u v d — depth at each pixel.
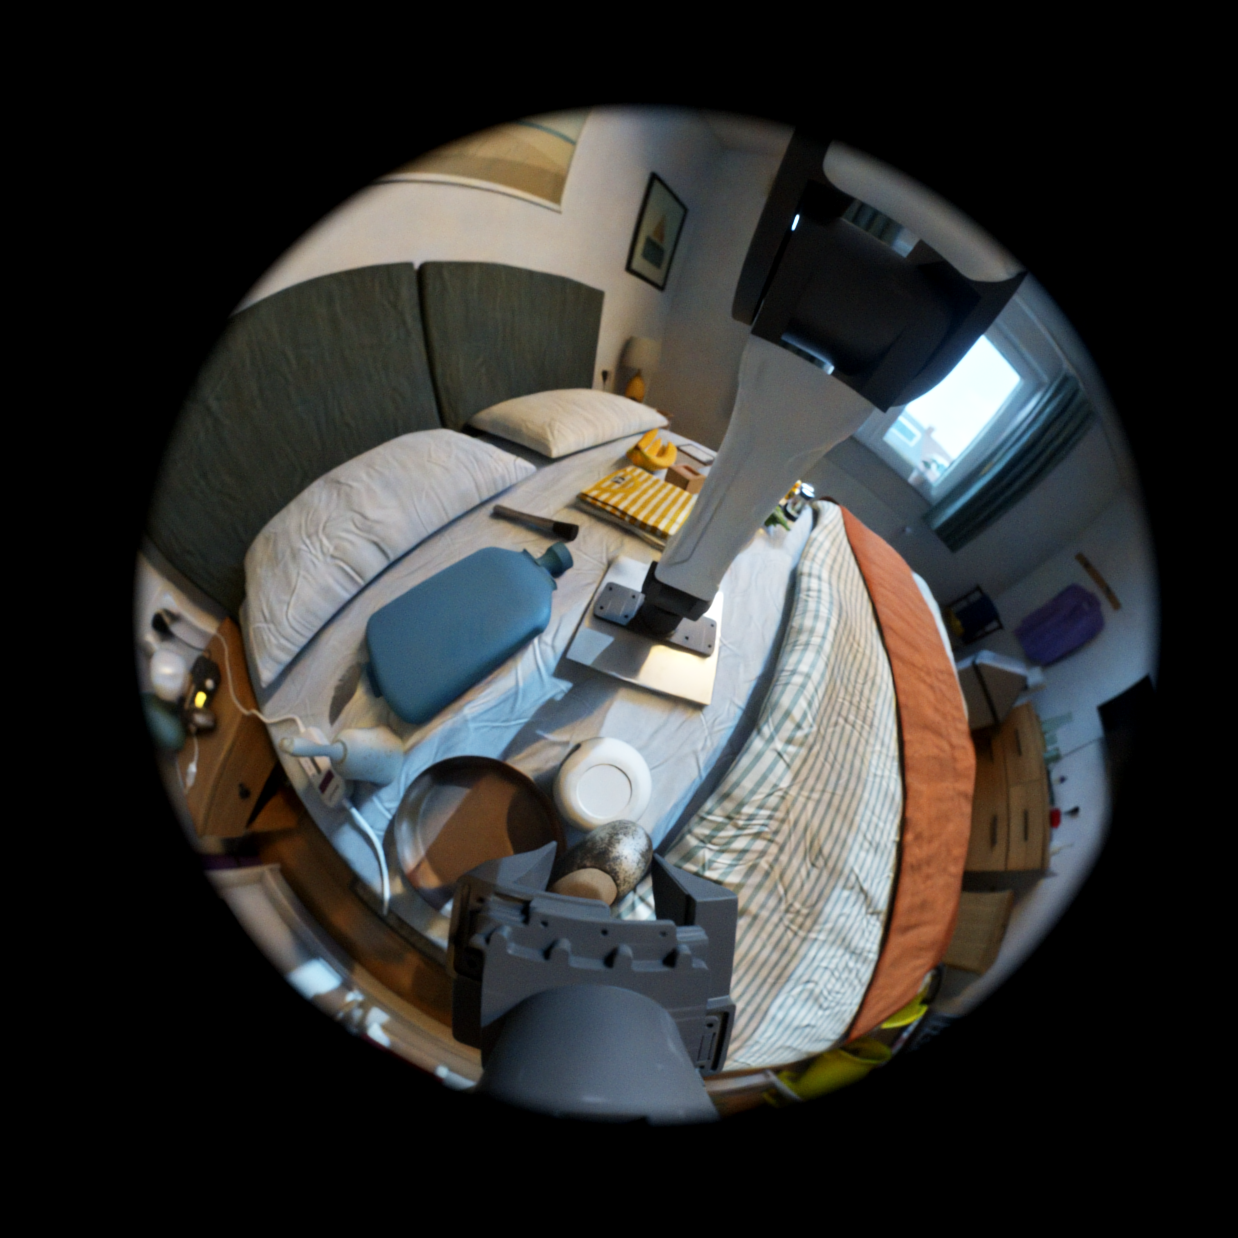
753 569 0.531
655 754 0.289
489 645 0.262
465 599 0.277
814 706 0.258
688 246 0.574
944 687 0.422
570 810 0.165
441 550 0.362
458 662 0.239
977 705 0.618
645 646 0.353
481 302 0.313
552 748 0.264
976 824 0.412
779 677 0.304
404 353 0.271
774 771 0.212
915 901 0.129
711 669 0.358
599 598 0.365
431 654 0.230
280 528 0.154
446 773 0.203
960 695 0.425
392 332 0.207
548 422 0.525
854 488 1.254
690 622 0.382
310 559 0.175
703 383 1.295
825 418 0.074
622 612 0.362
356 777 0.135
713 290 0.778
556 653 0.329
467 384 0.484
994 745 0.544
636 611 0.369
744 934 0.130
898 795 0.247
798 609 0.416
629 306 0.758
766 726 0.246
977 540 0.922
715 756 0.302
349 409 0.247
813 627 0.348
